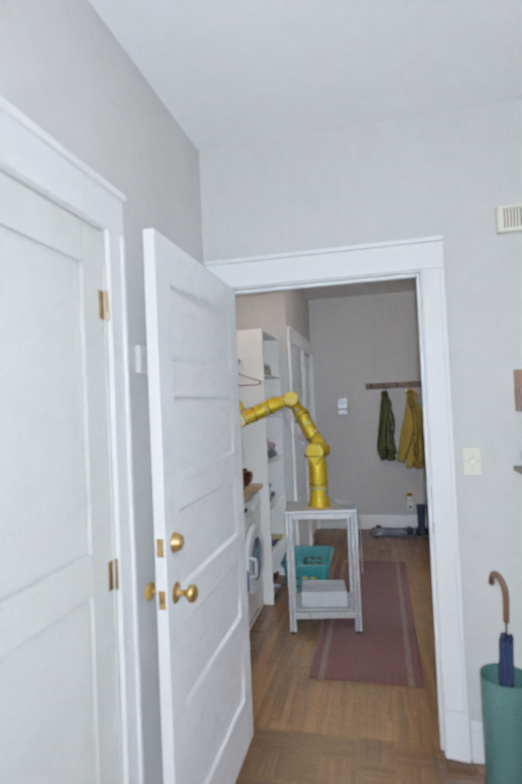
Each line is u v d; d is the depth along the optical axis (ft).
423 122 7.017
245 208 7.584
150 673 5.382
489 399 6.763
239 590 7.094
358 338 19.121
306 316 18.902
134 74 5.710
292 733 7.426
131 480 5.024
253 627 10.994
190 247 7.209
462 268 6.868
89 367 4.549
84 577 4.317
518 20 5.321
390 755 6.881
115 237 4.997
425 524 18.404
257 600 11.404
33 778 3.644
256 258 7.417
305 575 12.400
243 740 6.888
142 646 5.238
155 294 4.822
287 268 7.359
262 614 11.649
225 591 6.552
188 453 5.528
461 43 5.632
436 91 6.501
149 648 5.388
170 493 4.922
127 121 5.485
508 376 6.715
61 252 4.249
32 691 3.678
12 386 3.630
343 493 19.154
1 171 3.599
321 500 10.868
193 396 5.678
